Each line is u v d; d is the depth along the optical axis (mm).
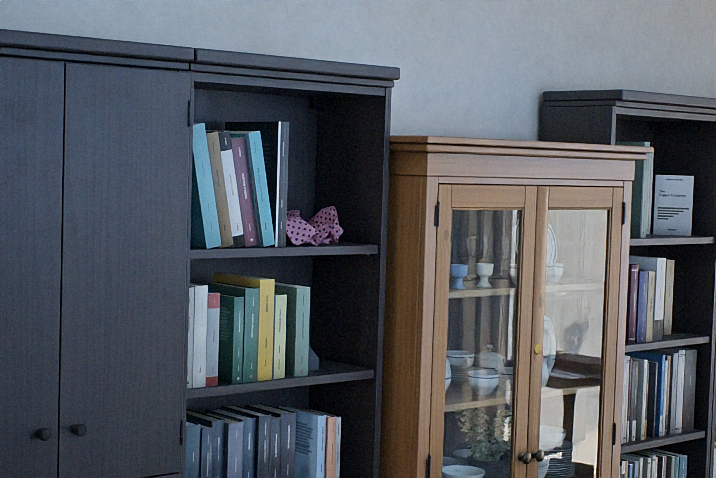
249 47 3381
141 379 2853
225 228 3028
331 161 3465
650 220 4336
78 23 3053
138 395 2851
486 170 3411
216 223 3001
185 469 3041
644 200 4071
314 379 3216
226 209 3029
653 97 3978
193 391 2981
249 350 3094
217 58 2914
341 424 3451
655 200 4340
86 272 2747
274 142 3119
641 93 3938
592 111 3962
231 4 3335
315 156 3512
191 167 2928
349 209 3413
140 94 2805
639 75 4468
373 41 3661
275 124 3116
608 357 3808
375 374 3346
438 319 3335
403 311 3349
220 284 3198
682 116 4145
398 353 3365
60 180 2693
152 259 2852
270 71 3041
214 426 3092
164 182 2860
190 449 3043
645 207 4077
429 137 3214
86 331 2756
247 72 2998
